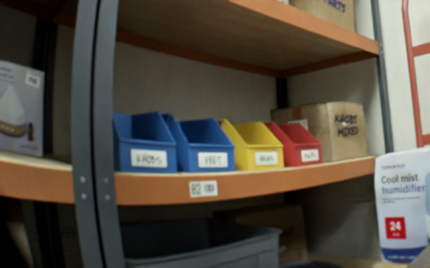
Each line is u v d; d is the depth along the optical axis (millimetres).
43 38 834
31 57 788
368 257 1450
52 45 862
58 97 852
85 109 496
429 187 883
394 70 1616
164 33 1202
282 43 1444
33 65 781
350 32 1423
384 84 1569
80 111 486
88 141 484
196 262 677
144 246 851
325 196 1631
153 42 1250
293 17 1132
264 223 1308
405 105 1552
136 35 1185
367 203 1523
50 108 805
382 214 928
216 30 1227
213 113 1455
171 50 1320
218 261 735
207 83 1469
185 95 1349
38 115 585
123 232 808
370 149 1581
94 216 443
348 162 1201
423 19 1603
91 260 400
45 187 378
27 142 533
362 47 1480
